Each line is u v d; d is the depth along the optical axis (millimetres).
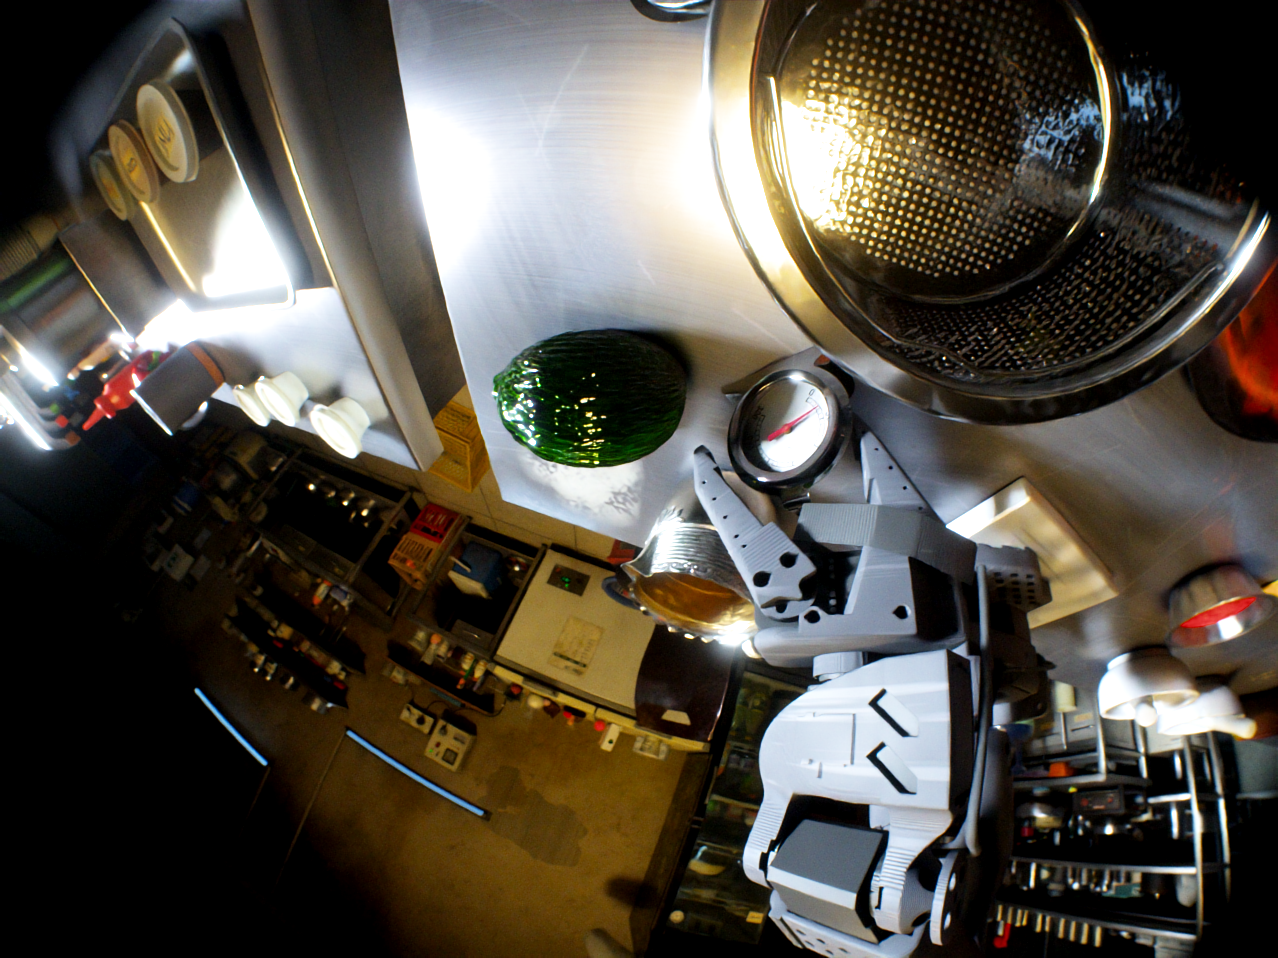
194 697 2005
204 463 2996
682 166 107
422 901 1611
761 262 76
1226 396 50
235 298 221
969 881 93
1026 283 82
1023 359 74
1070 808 1077
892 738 74
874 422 165
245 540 2226
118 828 971
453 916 1588
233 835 1539
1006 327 84
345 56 109
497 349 211
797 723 98
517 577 2617
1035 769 1292
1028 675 151
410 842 1814
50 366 132
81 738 1202
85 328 153
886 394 89
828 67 63
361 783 1969
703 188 112
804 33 57
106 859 736
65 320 130
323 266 185
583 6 64
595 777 2185
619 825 2022
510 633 2007
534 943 1552
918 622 83
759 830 97
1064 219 62
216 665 2192
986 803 100
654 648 1608
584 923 1653
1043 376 68
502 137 110
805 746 93
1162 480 96
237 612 2472
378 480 2649
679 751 2301
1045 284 75
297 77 94
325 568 2097
